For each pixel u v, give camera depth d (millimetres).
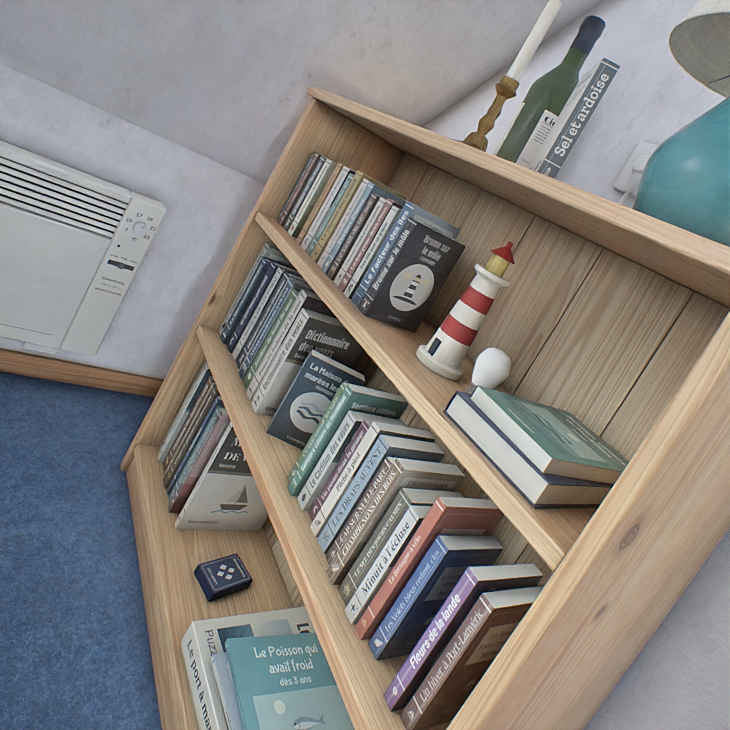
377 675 566
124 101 1157
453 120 1162
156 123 1219
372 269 813
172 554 959
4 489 994
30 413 1203
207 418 1065
